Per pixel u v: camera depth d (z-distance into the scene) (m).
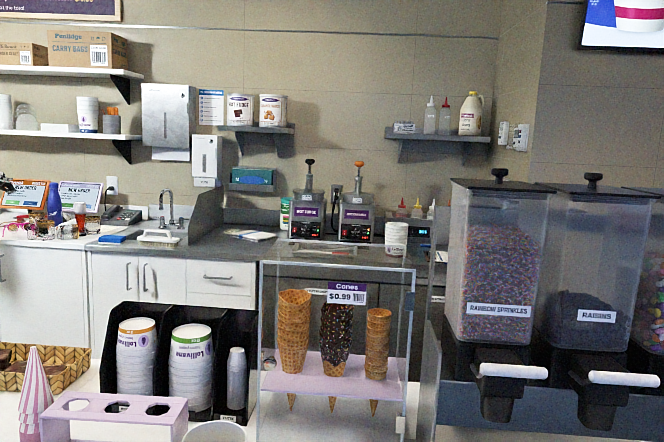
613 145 2.137
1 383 1.114
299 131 2.965
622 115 2.115
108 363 1.075
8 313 2.483
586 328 0.785
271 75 2.923
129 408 0.890
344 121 2.937
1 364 1.152
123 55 2.885
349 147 2.960
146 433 0.991
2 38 2.995
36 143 3.086
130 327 1.067
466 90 2.863
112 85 2.996
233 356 1.059
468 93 2.864
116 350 1.068
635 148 2.133
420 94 2.883
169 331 1.106
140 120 3.019
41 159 3.100
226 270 2.369
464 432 1.042
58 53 2.748
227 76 2.941
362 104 2.915
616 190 0.794
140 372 1.057
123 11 2.921
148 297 2.418
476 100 2.713
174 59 2.946
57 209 2.608
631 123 2.118
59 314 2.465
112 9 2.894
